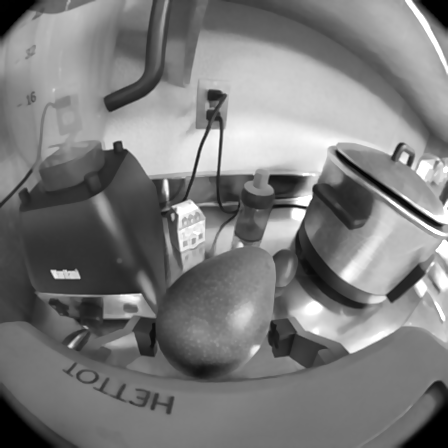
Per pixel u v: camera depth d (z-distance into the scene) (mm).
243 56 274
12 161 151
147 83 131
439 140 494
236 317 66
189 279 79
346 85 348
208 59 266
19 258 173
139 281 168
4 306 94
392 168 191
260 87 330
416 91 237
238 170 450
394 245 180
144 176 260
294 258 298
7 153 131
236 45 254
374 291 232
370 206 197
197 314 64
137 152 357
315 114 400
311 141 456
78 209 126
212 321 63
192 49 185
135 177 219
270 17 209
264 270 91
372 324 233
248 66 292
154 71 125
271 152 452
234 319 65
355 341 212
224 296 70
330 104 385
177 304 69
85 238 135
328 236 280
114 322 215
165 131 347
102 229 140
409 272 187
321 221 298
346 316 254
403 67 171
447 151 451
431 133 534
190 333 61
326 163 297
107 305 169
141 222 201
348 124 439
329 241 279
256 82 321
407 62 137
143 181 249
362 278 235
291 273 284
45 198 124
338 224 256
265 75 312
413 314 222
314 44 262
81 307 153
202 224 340
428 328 176
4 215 139
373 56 223
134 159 231
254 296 75
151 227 231
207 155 413
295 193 530
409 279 186
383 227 186
